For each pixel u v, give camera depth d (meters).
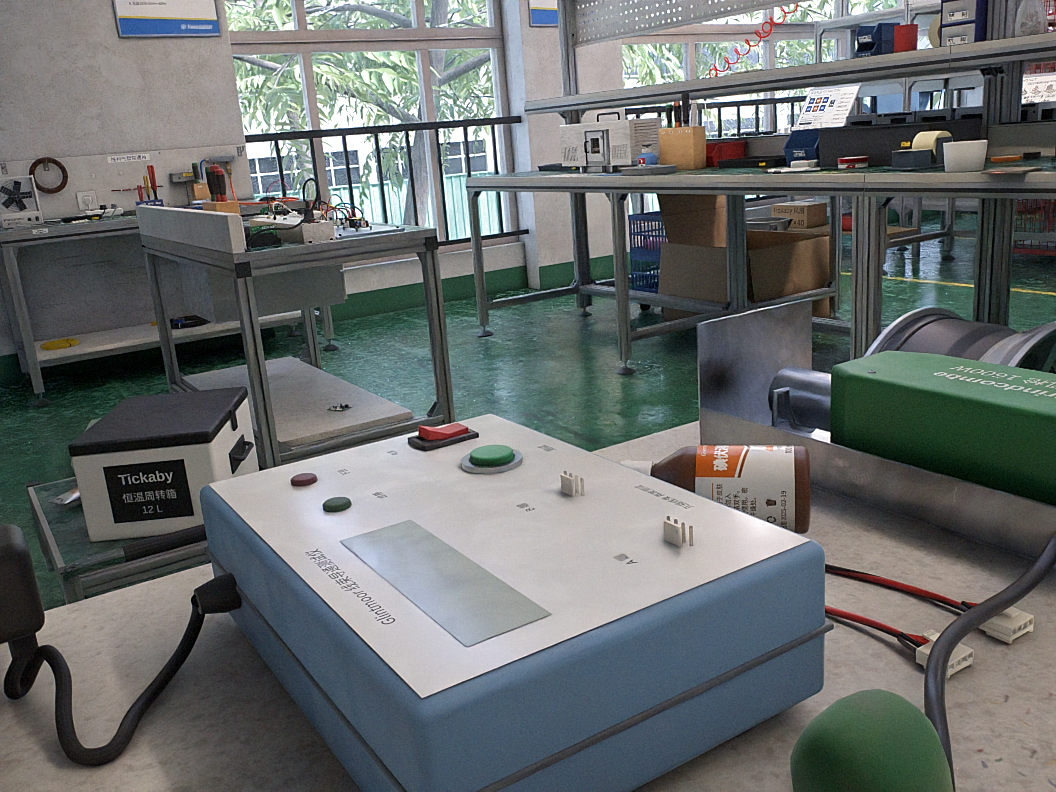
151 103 4.770
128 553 1.661
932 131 2.794
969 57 2.809
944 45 3.104
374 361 4.545
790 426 0.595
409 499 0.397
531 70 5.887
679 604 0.296
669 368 3.976
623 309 3.873
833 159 3.184
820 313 4.654
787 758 0.321
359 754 0.299
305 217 2.560
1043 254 5.689
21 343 4.601
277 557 0.352
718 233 4.960
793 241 4.790
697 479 0.474
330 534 0.367
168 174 4.865
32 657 0.395
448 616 0.296
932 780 0.070
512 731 0.267
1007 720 0.331
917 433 0.495
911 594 0.421
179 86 4.825
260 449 2.609
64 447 3.544
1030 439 0.443
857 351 2.909
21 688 0.393
